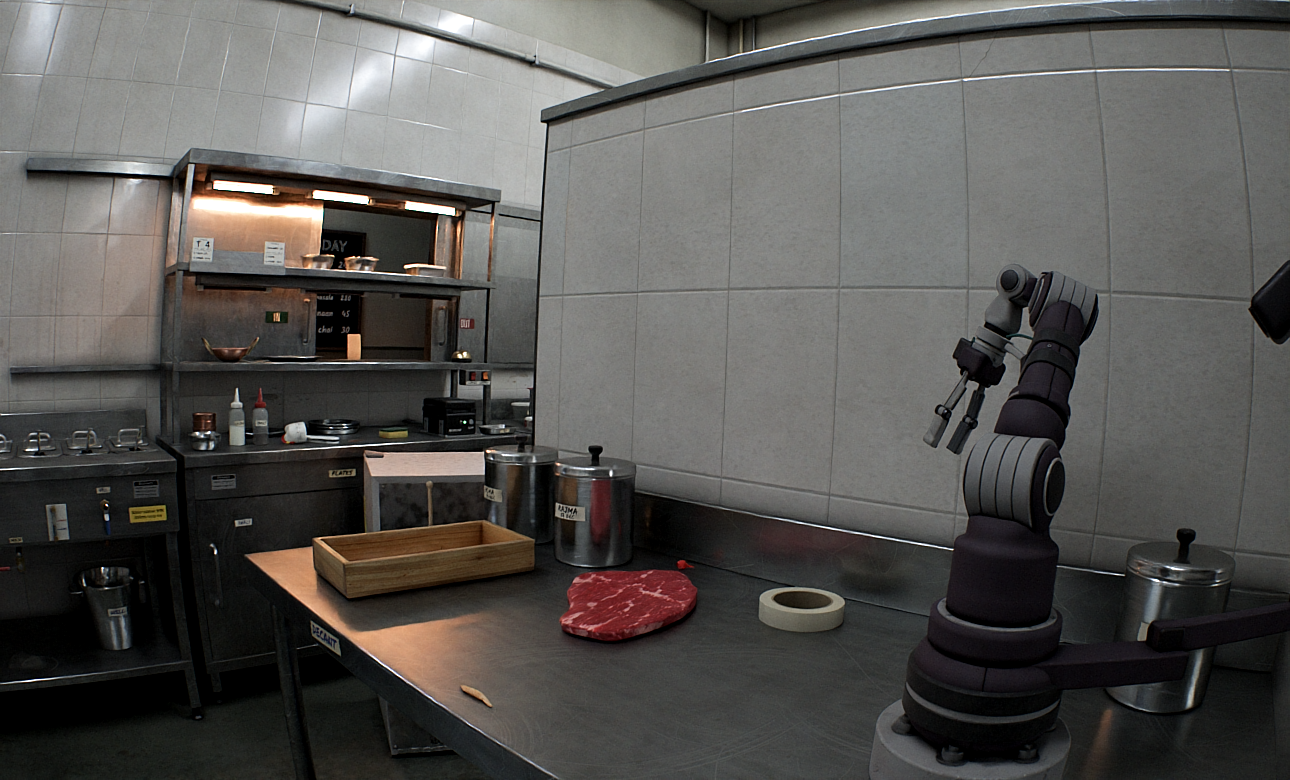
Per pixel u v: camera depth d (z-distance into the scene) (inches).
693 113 49.14
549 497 51.94
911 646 33.90
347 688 94.72
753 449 46.94
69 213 79.15
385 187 107.76
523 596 40.30
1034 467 19.36
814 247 43.53
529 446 54.21
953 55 36.63
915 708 20.76
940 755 19.82
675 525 49.86
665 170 50.97
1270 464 26.51
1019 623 19.48
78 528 65.56
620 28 155.99
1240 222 26.98
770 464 46.13
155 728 71.85
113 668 69.04
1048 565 19.55
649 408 52.59
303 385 112.22
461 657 31.18
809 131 43.28
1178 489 29.92
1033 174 34.36
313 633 34.75
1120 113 30.69
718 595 42.05
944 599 22.44
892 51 39.12
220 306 98.96
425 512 77.98
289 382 110.30
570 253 57.58
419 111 122.55
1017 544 19.60
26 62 68.15
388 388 124.22
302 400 112.28
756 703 28.10
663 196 51.17
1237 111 26.22
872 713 26.93
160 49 85.19
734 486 47.97
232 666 83.25
